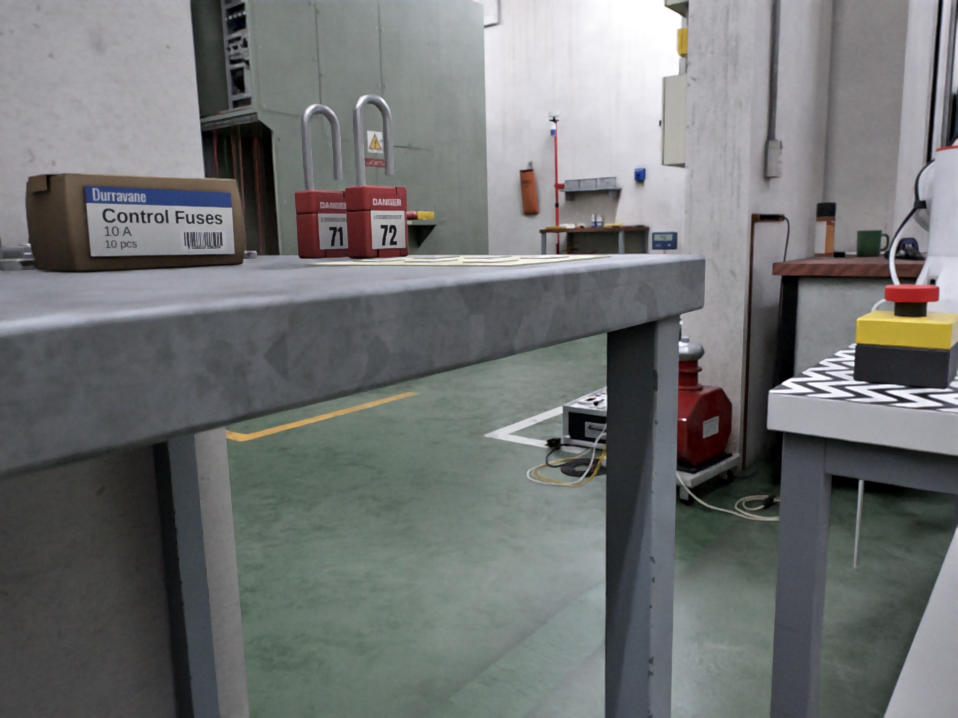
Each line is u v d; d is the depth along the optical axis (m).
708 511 2.281
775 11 2.493
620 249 6.372
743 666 1.469
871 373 0.612
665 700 0.430
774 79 2.525
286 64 3.827
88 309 0.150
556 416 3.506
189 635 0.742
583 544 2.061
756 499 2.366
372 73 4.300
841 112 3.141
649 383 0.385
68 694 0.693
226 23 4.319
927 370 0.587
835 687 1.395
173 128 0.728
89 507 0.694
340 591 1.821
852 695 1.370
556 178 7.092
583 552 2.010
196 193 0.379
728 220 2.503
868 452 0.562
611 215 6.932
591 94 6.877
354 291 0.199
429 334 0.224
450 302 0.230
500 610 1.711
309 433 3.306
